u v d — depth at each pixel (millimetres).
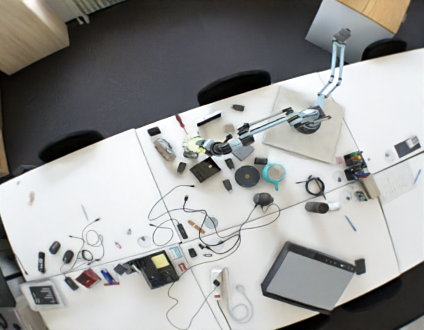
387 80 1697
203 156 1689
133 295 1589
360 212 1593
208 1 2617
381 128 1662
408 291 2188
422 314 2106
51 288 1552
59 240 1664
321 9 1955
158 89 2517
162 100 2502
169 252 1568
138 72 2547
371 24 1766
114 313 1578
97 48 2607
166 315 1563
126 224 1658
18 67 2525
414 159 1636
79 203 1685
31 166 2312
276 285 1419
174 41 2570
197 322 1553
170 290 1584
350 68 1717
